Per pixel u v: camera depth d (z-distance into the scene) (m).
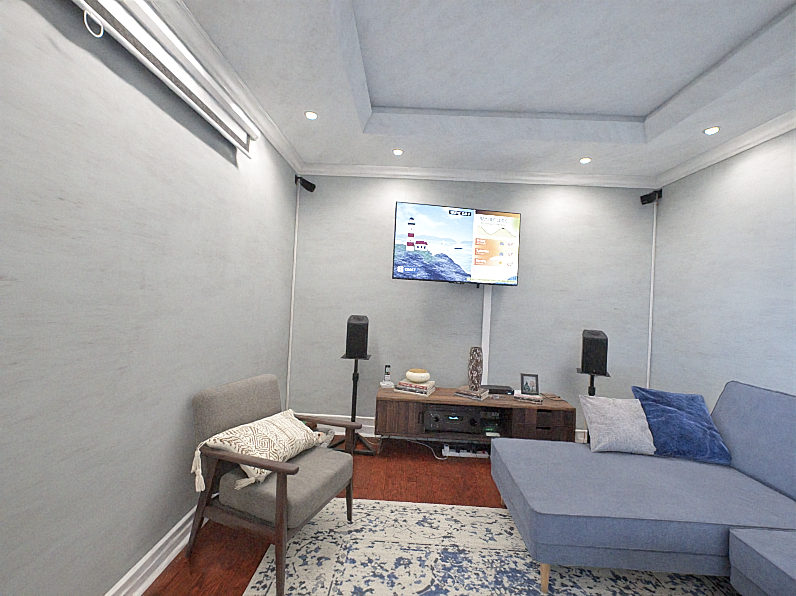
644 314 3.035
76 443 1.108
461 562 1.629
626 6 1.520
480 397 2.652
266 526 1.436
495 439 2.160
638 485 1.646
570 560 1.425
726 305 2.332
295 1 1.370
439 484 2.321
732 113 1.985
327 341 3.106
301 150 2.796
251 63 1.757
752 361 2.140
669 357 2.809
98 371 1.175
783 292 1.984
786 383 1.945
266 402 1.909
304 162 3.049
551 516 1.426
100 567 1.222
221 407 1.660
